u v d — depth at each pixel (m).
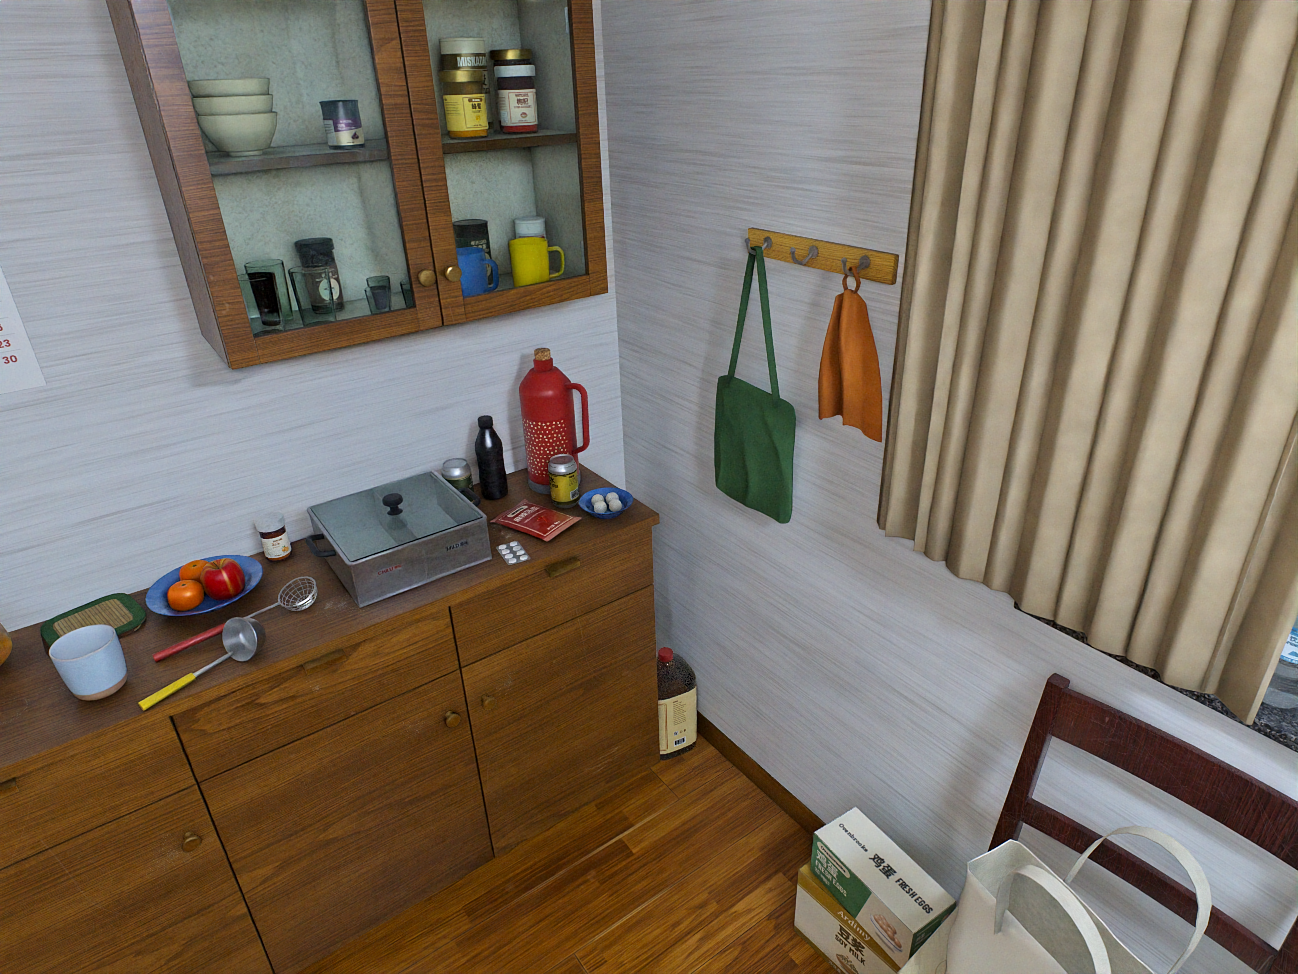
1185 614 1.011
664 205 1.807
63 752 1.257
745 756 2.212
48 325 1.400
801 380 1.617
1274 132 0.811
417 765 1.705
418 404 1.862
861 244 1.399
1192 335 0.919
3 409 1.404
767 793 2.175
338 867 1.677
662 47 1.660
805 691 1.913
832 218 1.433
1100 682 1.271
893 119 1.276
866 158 1.338
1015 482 1.167
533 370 1.861
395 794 1.698
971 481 1.217
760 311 1.655
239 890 1.554
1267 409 0.878
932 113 1.117
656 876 1.976
